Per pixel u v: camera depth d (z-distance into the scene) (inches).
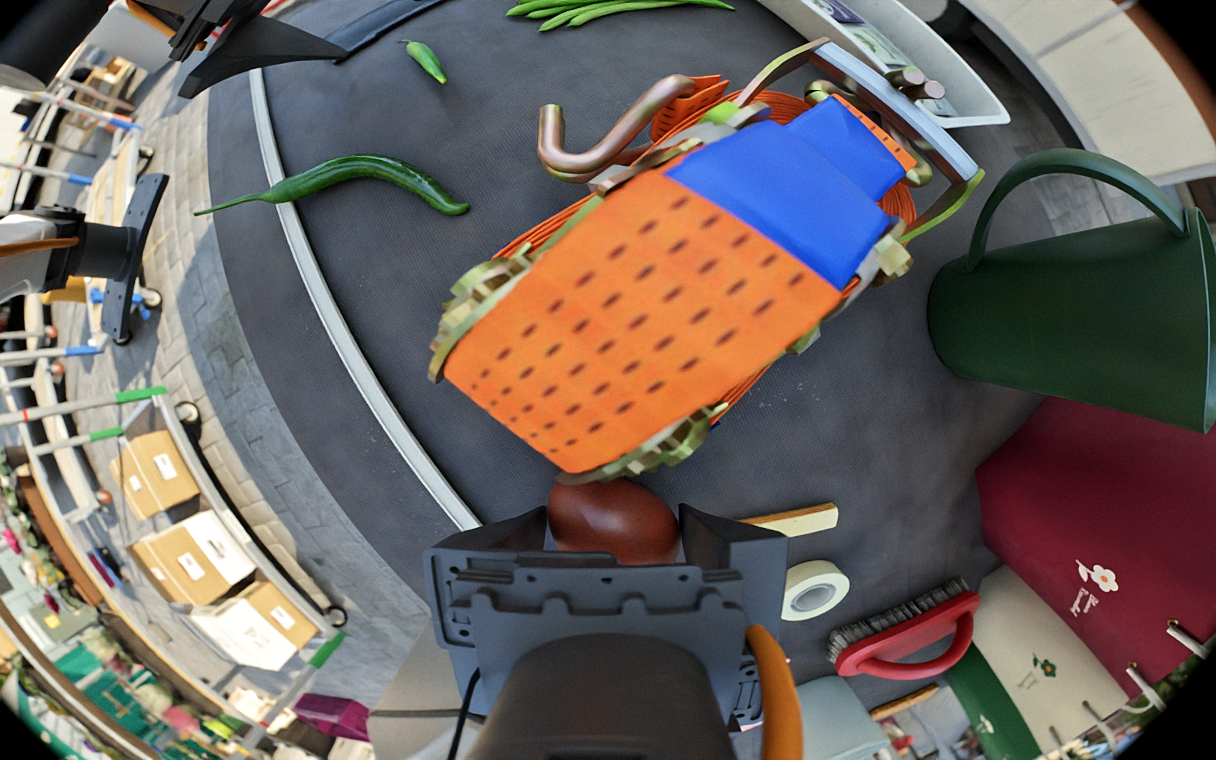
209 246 39.47
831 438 7.89
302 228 7.54
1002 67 27.62
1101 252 2.43
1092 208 30.96
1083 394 3.41
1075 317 3.15
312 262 7.53
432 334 7.92
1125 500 2.55
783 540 4.14
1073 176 30.53
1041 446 6.22
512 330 3.39
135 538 50.09
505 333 3.42
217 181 7.58
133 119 34.85
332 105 7.22
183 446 35.27
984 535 8.07
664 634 3.18
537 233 5.73
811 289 2.79
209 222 38.97
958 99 5.76
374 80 7.10
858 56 5.35
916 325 7.46
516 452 8.18
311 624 37.74
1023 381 4.98
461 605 3.44
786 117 5.23
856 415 7.80
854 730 5.55
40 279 3.50
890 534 8.17
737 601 3.39
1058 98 13.45
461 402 8.08
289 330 8.05
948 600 7.45
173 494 31.08
